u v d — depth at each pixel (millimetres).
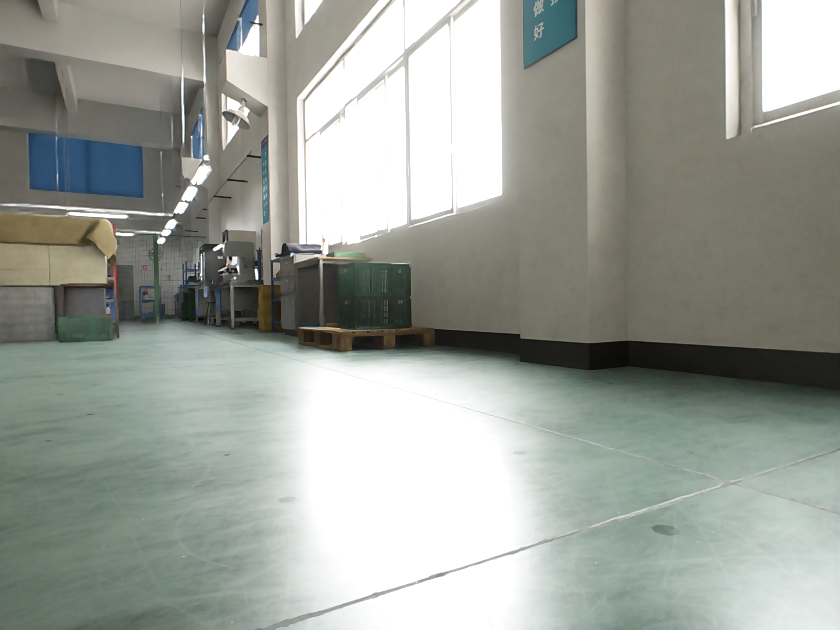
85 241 6310
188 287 14288
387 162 5234
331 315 5913
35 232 6053
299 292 5639
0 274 5924
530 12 2807
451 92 4202
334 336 3859
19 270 6009
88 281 6340
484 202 3918
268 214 7755
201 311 11387
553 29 2663
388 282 4440
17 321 5604
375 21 5365
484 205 3838
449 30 4209
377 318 4021
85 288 6343
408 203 4850
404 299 4238
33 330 5673
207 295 10182
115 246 6500
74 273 6270
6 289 5557
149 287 12945
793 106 2087
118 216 12521
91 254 6354
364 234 5741
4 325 5550
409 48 4761
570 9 2561
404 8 4825
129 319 17390
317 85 6935
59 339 5347
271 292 7178
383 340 3951
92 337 5528
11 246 5972
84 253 6319
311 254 5842
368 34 5583
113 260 7335
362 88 5682
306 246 6553
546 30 2706
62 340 5363
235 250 8758
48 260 6144
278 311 7353
